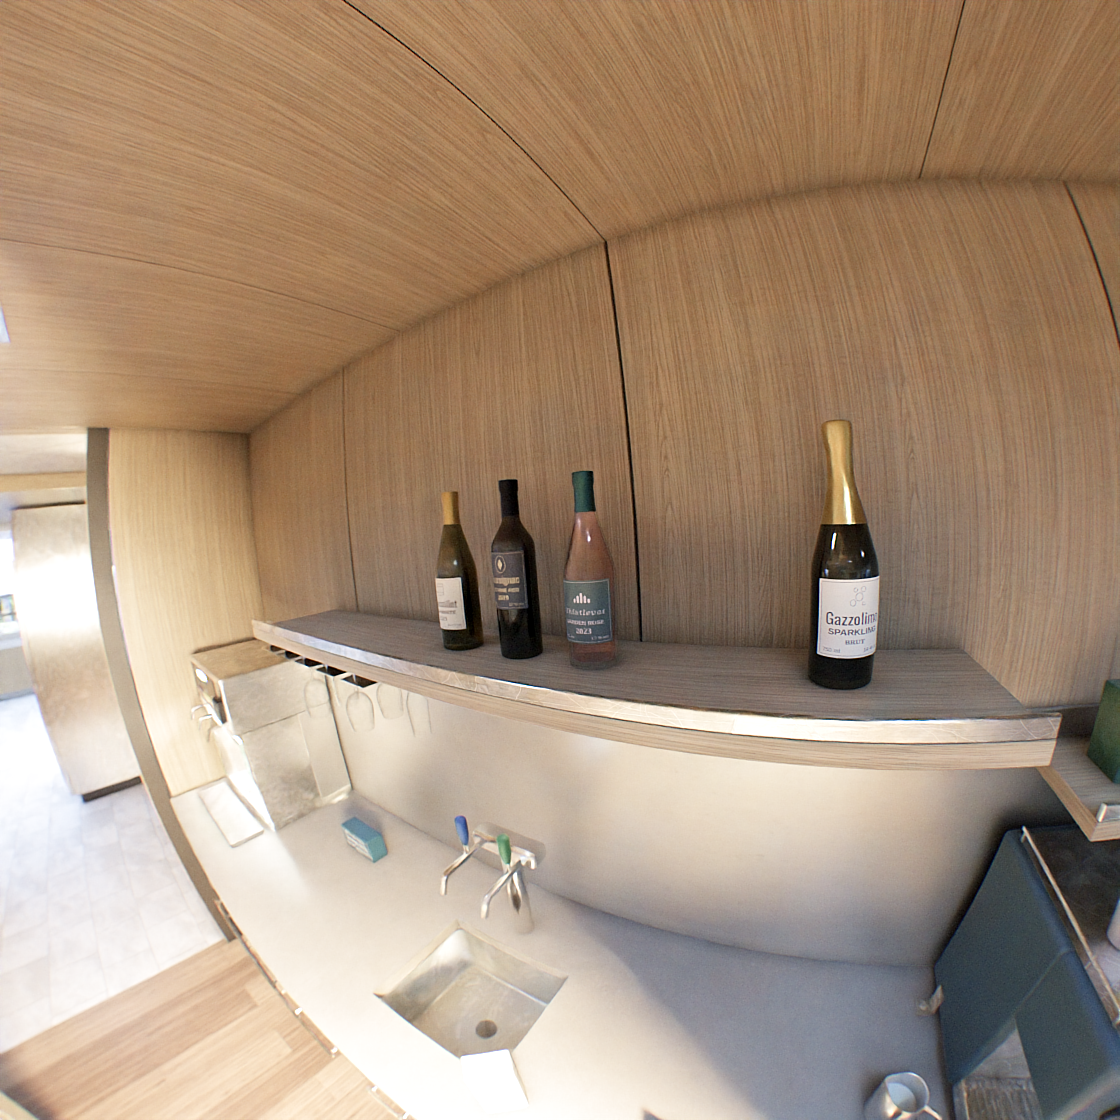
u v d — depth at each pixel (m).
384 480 1.066
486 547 0.900
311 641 0.795
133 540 1.163
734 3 0.180
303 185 0.415
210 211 0.391
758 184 0.484
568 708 0.471
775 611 0.611
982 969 0.262
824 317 0.512
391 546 1.075
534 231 0.637
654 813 0.744
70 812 1.597
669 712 0.407
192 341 0.743
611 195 0.543
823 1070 0.307
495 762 0.953
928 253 0.399
